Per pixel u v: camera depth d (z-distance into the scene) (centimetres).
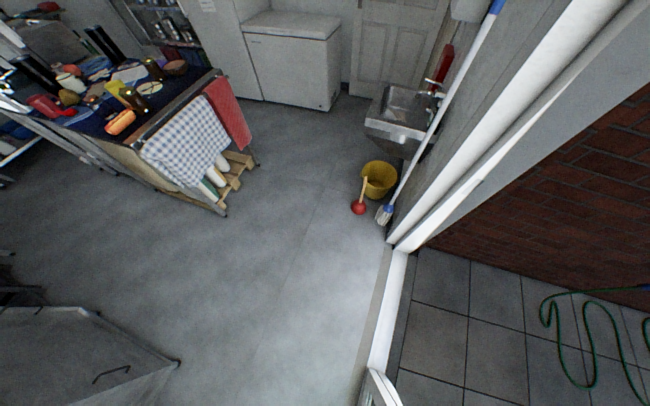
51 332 81.3
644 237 65.4
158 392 91.1
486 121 46.9
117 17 241.1
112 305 120.8
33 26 98.1
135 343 100.7
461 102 64.4
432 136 84.0
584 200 62.0
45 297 120.8
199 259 139.2
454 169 64.9
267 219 156.6
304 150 193.6
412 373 107.5
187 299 125.3
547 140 41.1
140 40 263.9
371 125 90.4
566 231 79.1
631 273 88.0
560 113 35.5
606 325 117.5
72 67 99.2
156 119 82.1
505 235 98.9
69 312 101.9
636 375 102.7
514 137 43.6
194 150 95.9
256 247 145.2
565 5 26.3
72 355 72.7
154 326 116.0
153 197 165.1
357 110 227.3
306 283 133.5
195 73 102.5
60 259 134.8
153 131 81.1
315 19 164.4
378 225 155.7
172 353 109.3
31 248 138.2
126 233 147.4
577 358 108.6
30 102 75.2
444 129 77.0
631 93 28.5
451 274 136.8
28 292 110.9
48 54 102.5
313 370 108.3
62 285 125.4
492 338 115.9
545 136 40.5
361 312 124.9
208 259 139.5
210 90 94.7
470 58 45.4
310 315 123.5
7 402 46.5
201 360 108.4
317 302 127.6
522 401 99.0
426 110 92.0
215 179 143.9
